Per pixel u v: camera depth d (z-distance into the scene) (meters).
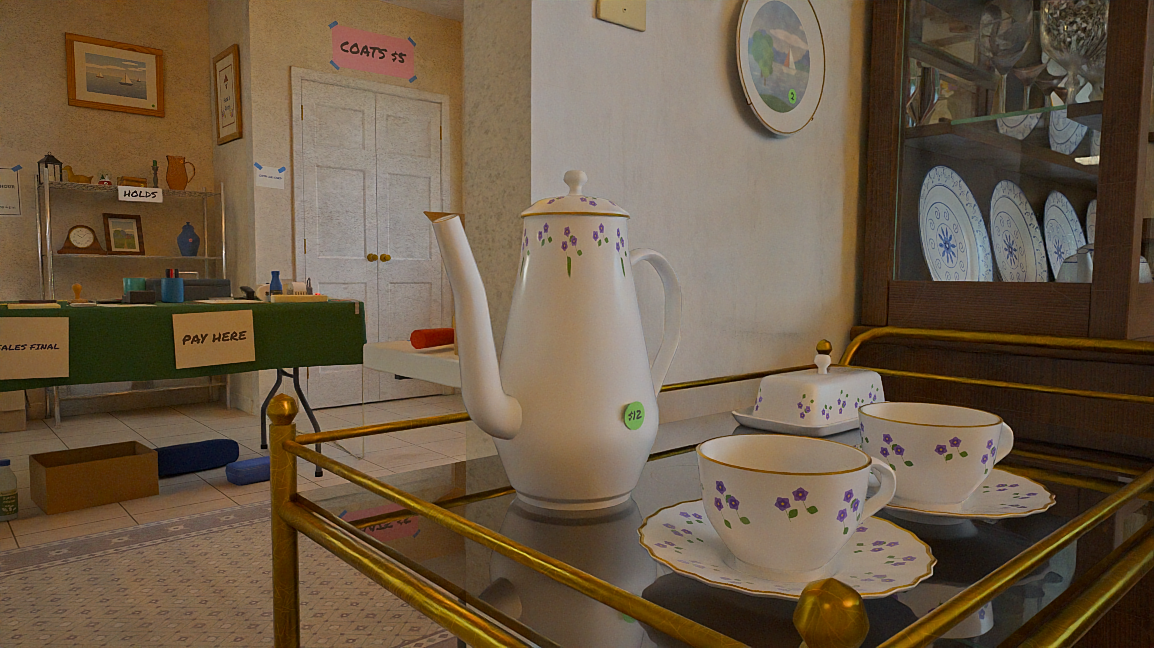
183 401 4.941
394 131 5.001
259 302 3.037
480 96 0.809
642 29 0.831
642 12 0.829
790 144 1.041
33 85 4.333
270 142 4.477
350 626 1.867
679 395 0.919
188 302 3.077
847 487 0.359
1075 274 1.322
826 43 1.084
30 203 4.357
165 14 4.748
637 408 0.500
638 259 0.569
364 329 3.283
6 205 4.285
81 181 4.297
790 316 1.067
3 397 4.035
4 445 3.772
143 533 2.514
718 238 0.950
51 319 2.528
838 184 1.129
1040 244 1.529
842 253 1.149
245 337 2.941
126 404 4.727
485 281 0.817
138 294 2.886
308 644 1.777
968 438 0.466
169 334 2.777
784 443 0.434
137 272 4.732
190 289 3.241
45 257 4.418
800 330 1.086
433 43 5.146
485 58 0.799
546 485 0.502
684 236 0.907
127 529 2.554
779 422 0.748
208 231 4.988
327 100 4.689
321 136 4.681
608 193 0.821
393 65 4.962
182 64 4.827
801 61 1.024
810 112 1.038
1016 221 1.501
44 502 2.733
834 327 1.147
